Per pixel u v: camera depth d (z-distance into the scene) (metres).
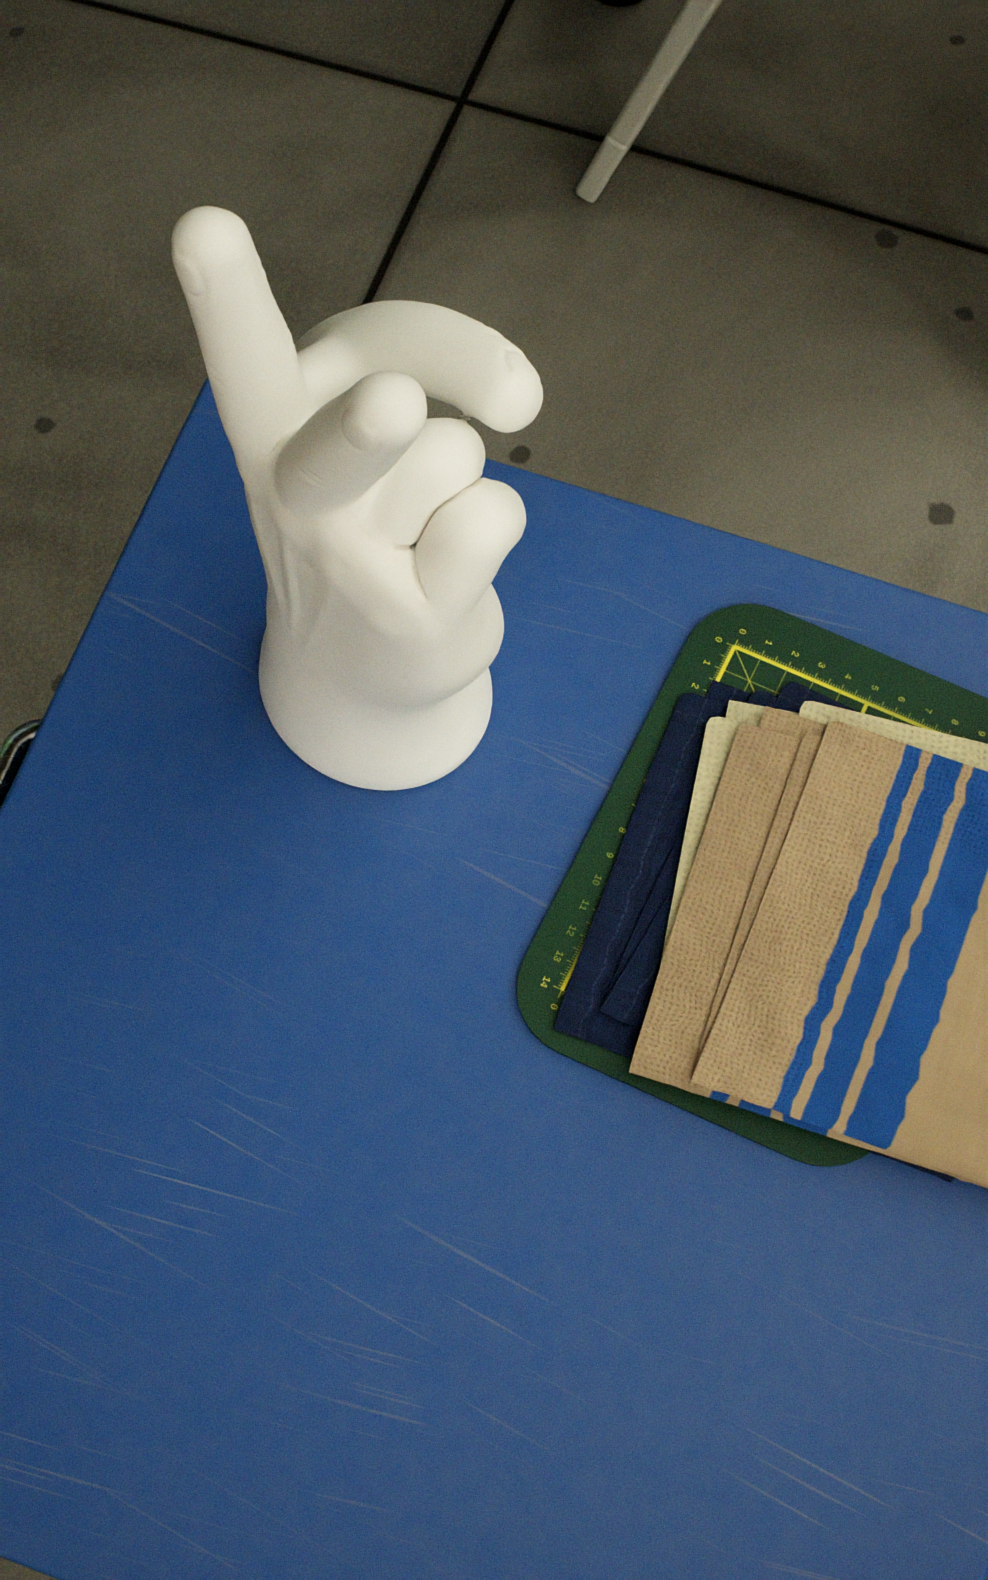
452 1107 0.610
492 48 1.940
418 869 0.635
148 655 0.659
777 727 0.639
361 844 0.638
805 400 1.805
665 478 1.778
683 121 1.908
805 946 0.611
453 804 0.642
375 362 0.503
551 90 1.920
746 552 0.672
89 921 0.629
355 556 0.491
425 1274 0.593
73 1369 0.583
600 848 0.635
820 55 1.936
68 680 0.656
